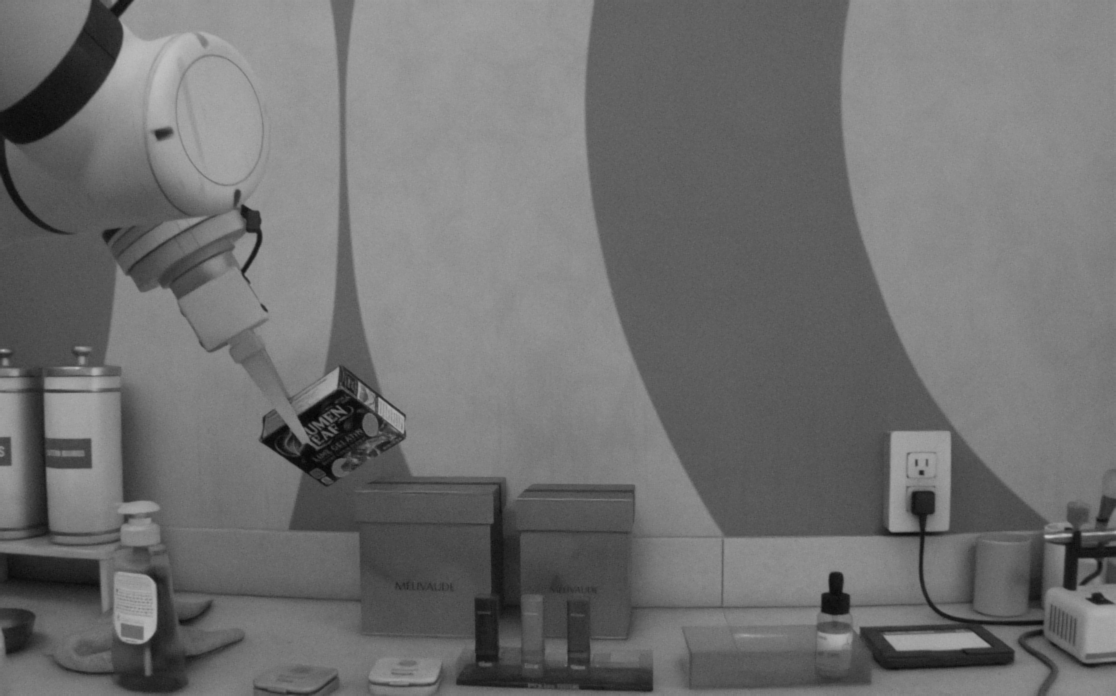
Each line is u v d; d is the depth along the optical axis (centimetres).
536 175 106.9
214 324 61.1
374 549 93.4
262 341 68.9
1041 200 101.1
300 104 109.6
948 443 99.3
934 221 102.4
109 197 44.0
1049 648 81.8
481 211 107.6
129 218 46.0
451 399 108.3
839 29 103.1
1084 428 100.9
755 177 104.4
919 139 102.4
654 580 104.5
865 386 103.6
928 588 101.4
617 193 106.0
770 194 104.3
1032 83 100.9
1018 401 101.7
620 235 106.1
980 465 102.3
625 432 106.4
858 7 102.8
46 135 40.3
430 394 108.5
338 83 109.1
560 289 106.9
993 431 102.1
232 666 82.1
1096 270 100.5
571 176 106.5
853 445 103.8
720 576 103.7
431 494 92.5
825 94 103.5
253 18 110.2
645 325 106.0
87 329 112.9
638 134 105.7
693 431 105.6
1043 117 100.8
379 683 75.6
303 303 109.9
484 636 79.5
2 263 114.2
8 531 101.1
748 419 104.9
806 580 102.8
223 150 45.1
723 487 105.3
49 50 37.3
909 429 103.1
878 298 103.3
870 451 103.6
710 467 105.5
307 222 109.7
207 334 61.0
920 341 102.8
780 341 104.5
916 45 102.2
